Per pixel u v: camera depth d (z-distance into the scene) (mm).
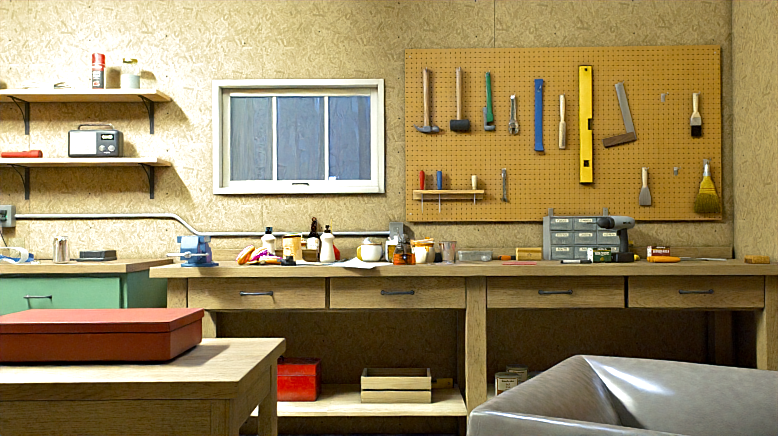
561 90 3714
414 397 3269
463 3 3753
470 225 3733
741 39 3625
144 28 3777
